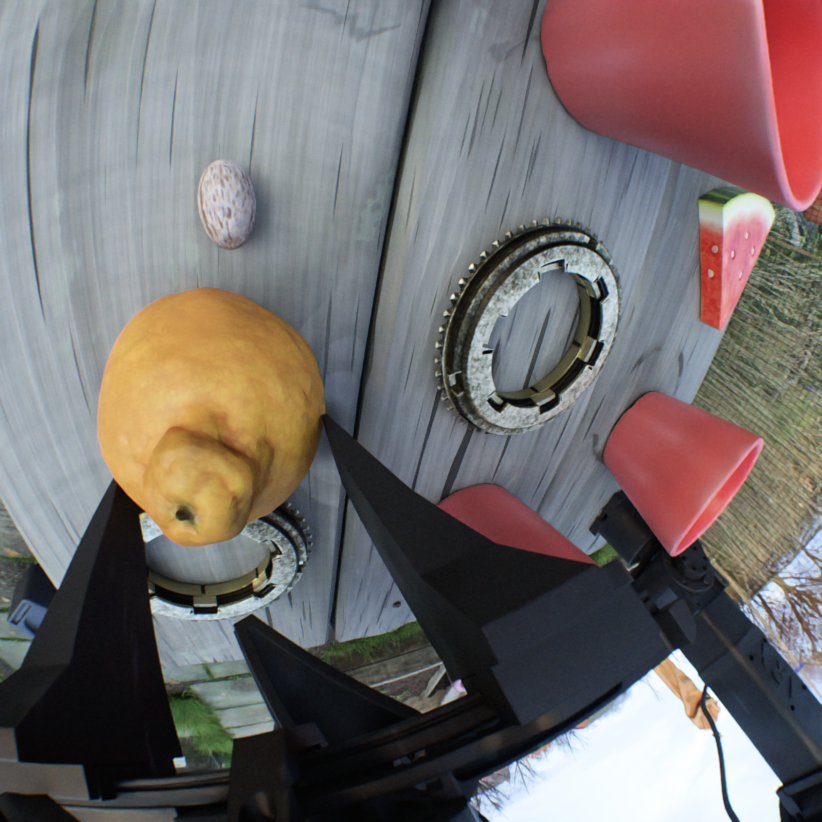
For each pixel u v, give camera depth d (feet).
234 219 0.321
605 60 0.293
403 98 0.369
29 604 2.605
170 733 0.218
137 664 0.223
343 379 0.529
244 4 0.249
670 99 0.261
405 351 0.543
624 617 0.173
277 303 0.435
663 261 0.692
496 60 0.373
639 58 0.254
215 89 0.288
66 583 0.200
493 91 0.395
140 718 0.192
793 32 0.211
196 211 0.345
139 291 0.355
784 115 0.296
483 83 0.386
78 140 0.247
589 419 0.851
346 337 0.498
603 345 0.635
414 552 0.237
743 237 0.683
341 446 0.321
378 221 0.438
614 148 0.503
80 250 0.302
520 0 0.333
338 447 0.321
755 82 0.168
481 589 0.190
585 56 0.314
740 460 0.622
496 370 0.635
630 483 0.839
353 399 0.559
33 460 0.366
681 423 0.765
